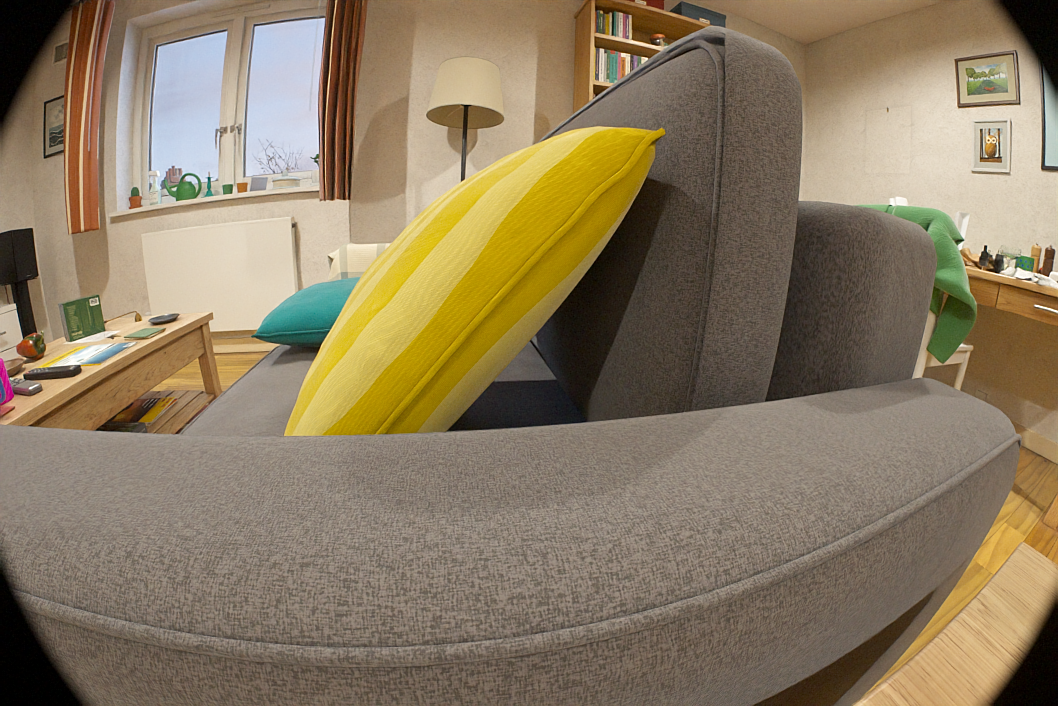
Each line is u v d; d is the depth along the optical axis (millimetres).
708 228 259
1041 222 947
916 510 135
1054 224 884
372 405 259
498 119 1872
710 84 231
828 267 277
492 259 248
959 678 76
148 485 115
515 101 1962
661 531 125
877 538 128
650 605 106
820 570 119
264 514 116
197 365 1777
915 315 270
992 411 197
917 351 287
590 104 458
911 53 1394
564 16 1847
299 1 1614
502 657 92
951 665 83
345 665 83
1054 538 567
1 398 360
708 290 265
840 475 147
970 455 160
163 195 1777
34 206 1345
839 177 2158
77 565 72
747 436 184
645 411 319
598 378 374
